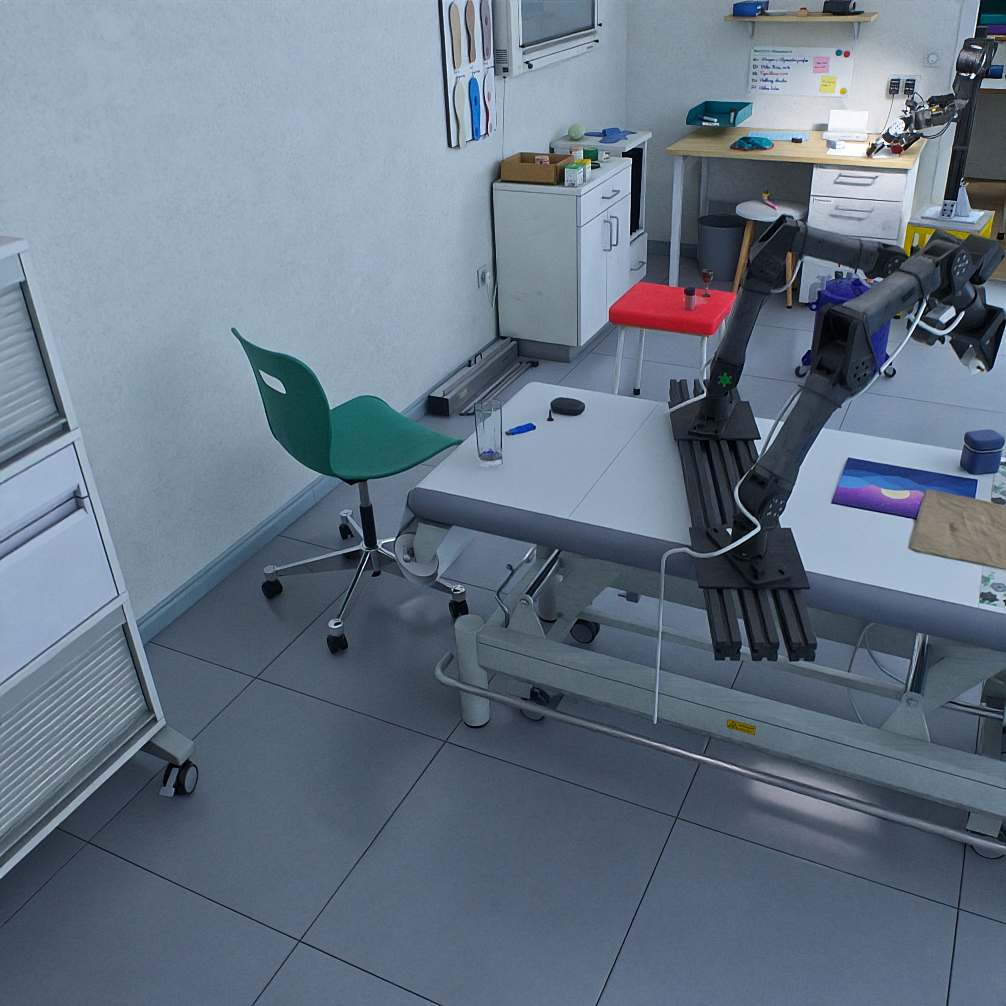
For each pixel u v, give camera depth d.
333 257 3.276
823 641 2.676
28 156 2.170
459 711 2.504
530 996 1.828
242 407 3.006
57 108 2.212
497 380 4.282
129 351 2.553
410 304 3.781
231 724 2.498
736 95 5.151
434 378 4.068
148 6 2.384
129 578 2.711
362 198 3.359
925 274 1.603
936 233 1.926
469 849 2.129
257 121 2.816
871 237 4.584
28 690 1.918
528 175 4.066
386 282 3.598
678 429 2.173
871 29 4.725
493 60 3.959
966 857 2.047
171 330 2.674
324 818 2.220
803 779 2.256
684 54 5.168
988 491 1.977
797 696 2.494
